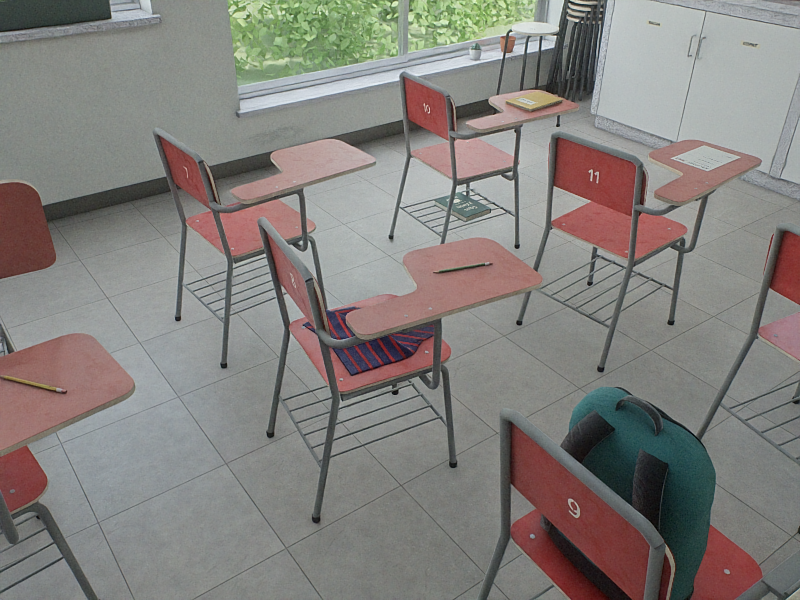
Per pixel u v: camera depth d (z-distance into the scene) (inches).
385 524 84.39
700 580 58.41
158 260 135.34
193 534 83.23
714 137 166.13
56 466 92.06
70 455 93.64
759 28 150.57
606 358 107.03
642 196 94.92
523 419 51.58
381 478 90.29
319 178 100.05
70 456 93.50
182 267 114.60
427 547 81.73
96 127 145.82
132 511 86.03
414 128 193.01
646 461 49.08
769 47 150.13
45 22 133.13
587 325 117.94
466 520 84.89
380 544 82.06
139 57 144.68
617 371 108.04
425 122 125.43
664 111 174.49
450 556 80.74
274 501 87.24
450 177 124.95
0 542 82.46
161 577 78.54
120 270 132.29
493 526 84.18
